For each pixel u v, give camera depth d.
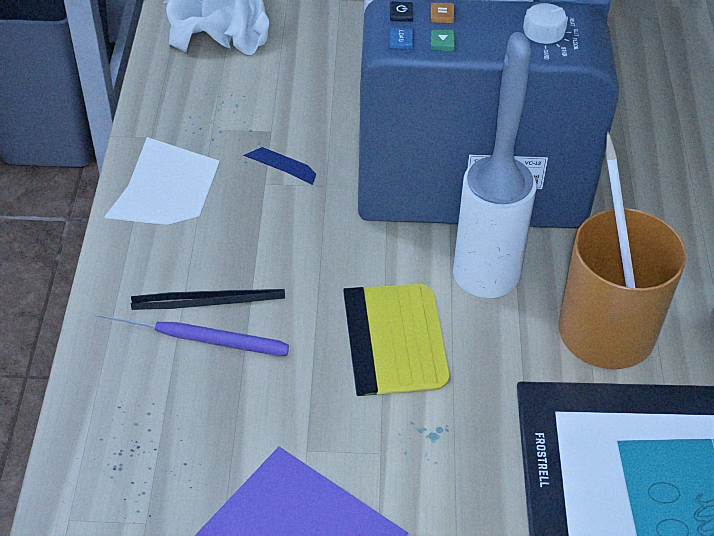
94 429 0.848
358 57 1.123
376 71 0.855
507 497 0.817
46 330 1.916
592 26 0.881
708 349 0.903
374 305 0.921
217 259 0.955
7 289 1.970
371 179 0.937
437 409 0.864
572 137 0.896
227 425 0.852
